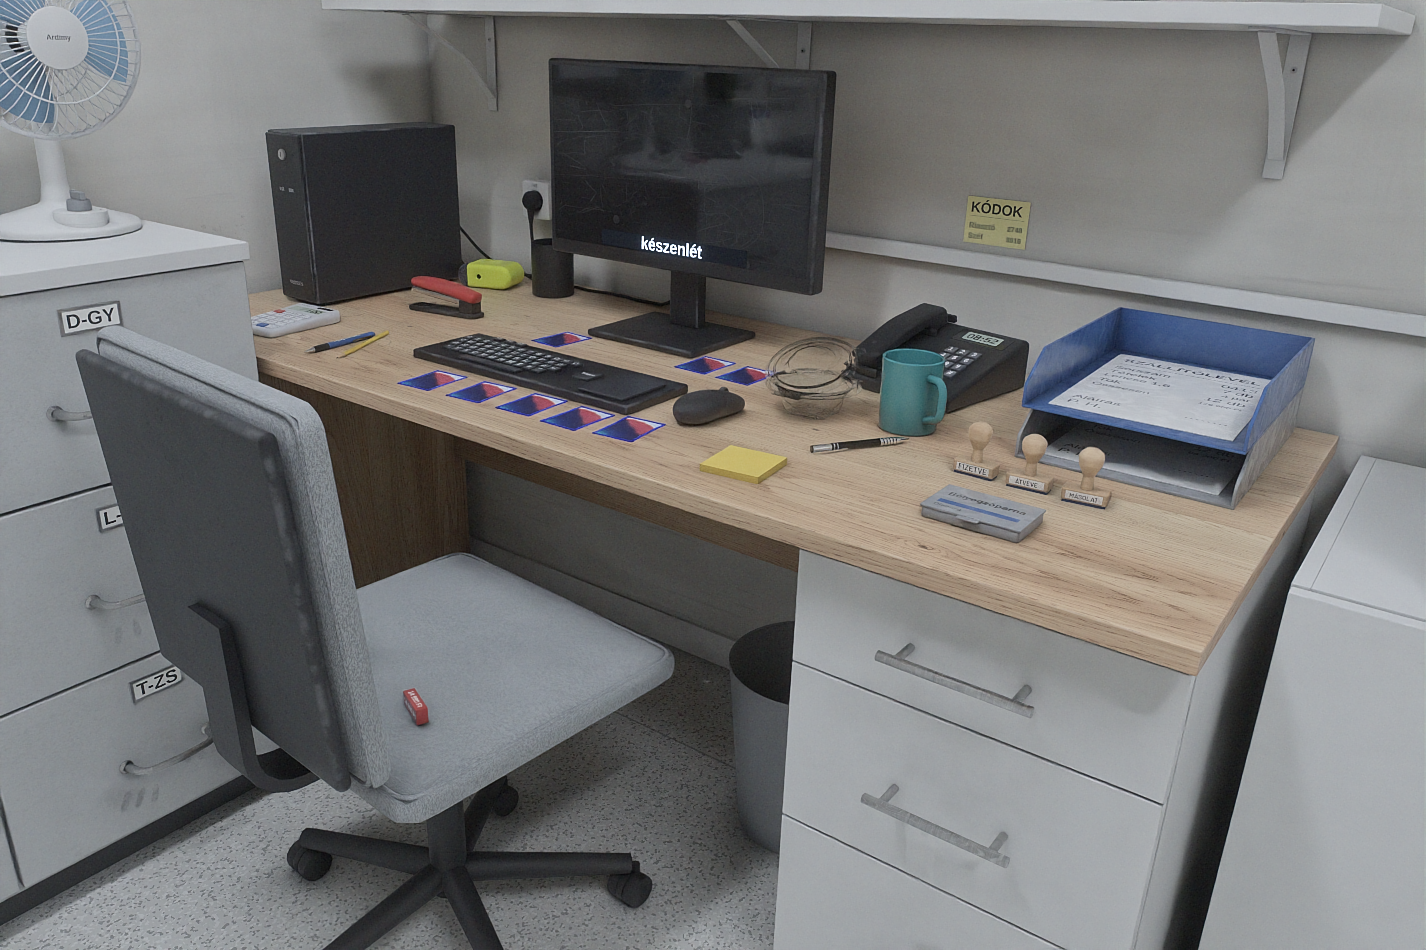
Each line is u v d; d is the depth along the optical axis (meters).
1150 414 1.298
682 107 1.697
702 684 2.215
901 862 1.253
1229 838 1.189
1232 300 1.491
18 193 1.735
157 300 1.483
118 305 1.441
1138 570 1.066
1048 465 1.328
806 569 1.215
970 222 1.697
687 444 1.360
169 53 1.870
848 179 1.801
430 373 1.608
